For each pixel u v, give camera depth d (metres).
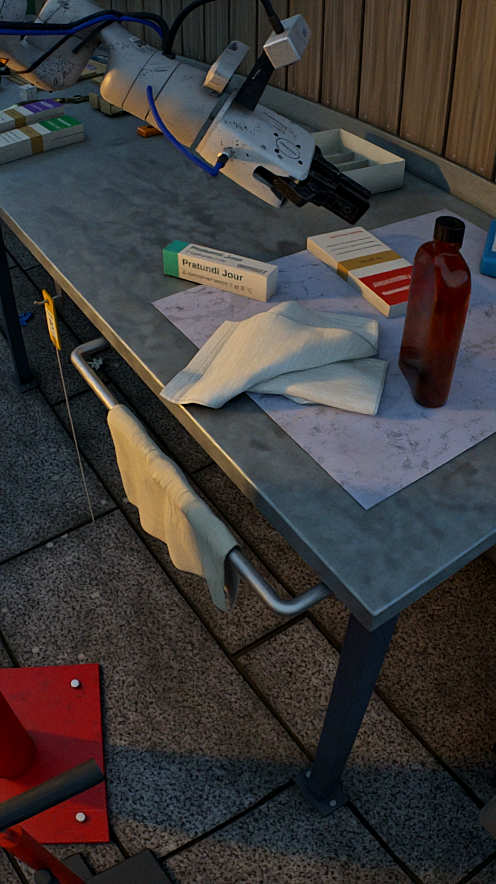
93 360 2.101
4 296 1.830
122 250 1.054
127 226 1.114
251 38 1.539
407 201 1.198
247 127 0.610
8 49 0.535
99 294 0.963
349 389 0.783
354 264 0.981
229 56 0.567
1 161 1.361
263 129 0.621
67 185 1.253
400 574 0.629
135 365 0.872
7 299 1.842
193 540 0.764
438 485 0.707
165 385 0.819
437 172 1.242
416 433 0.760
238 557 0.690
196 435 0.787
